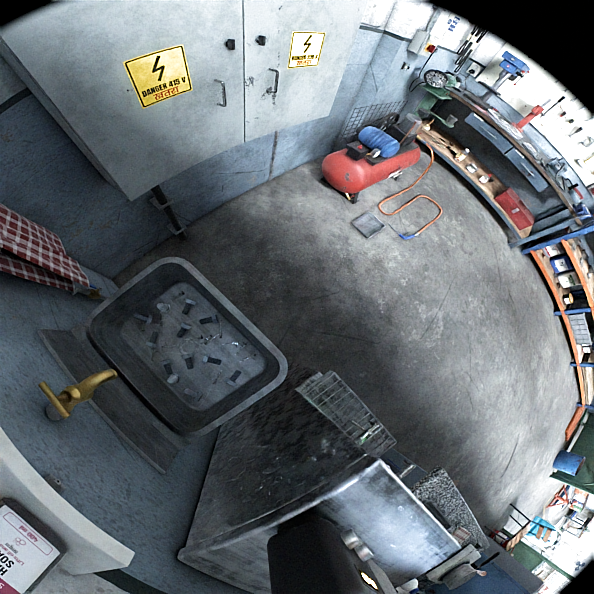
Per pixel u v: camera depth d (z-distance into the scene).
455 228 1.397
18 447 0.219
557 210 0.842
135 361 0.654
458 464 1.326
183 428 0.559
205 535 0.276
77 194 0.683
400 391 1.364
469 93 0.539
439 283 1.384
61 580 0.101
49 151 0.433
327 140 1.221
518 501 1.259
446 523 0.507
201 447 0.669
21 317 0.420
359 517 0.231
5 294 0.408
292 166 1.391
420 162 1.424
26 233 0.498
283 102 0.533
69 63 0.130
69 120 0.278
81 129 0.322
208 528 0.293
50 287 0.637
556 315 1.345
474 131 0.984
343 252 1.402
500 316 1.364
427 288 1.384
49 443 0.272
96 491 0.267
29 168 0.439
